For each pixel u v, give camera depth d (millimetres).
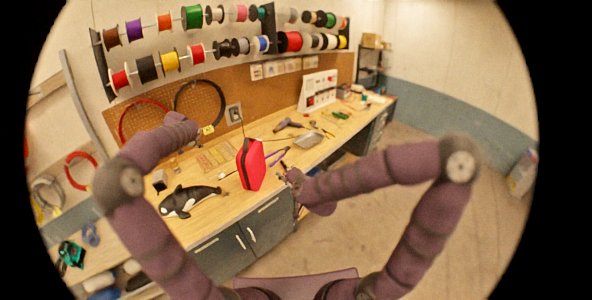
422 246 189
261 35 1107
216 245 802
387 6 2350
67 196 551
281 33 1174
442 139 195
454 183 160
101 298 527
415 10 1980
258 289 406
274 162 1105
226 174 1050
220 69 1124
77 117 539
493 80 1353
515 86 986
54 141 437
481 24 1111
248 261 1144
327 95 1895
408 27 2279
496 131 1560
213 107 1196
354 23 1946
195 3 775
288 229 1358
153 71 690
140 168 221
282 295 413
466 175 146
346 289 328
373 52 2688
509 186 1250
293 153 1198
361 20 2031
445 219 167
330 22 1401
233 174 1048
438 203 178
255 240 981
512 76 983
